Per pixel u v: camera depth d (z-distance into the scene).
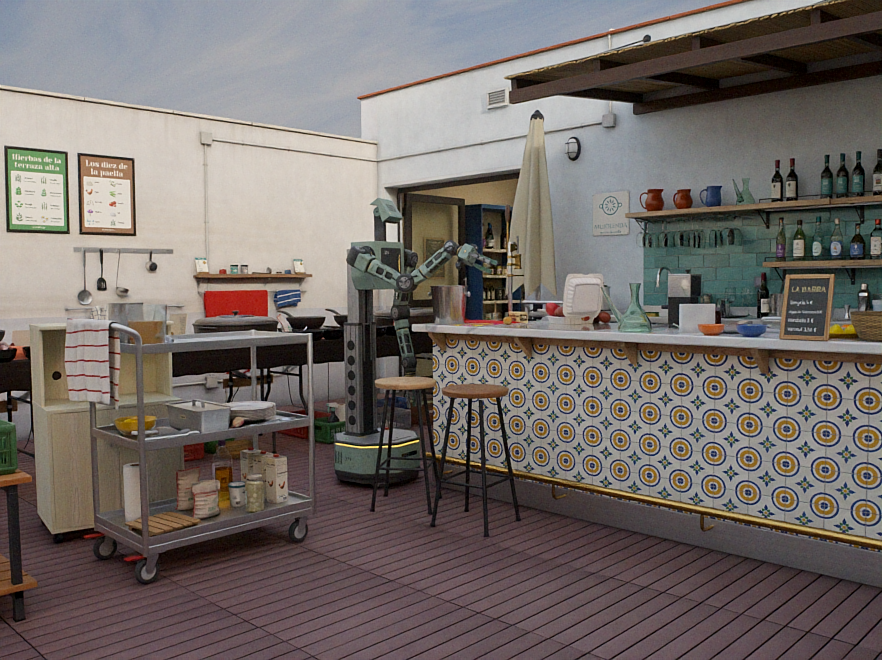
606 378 3.755
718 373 3.359
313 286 7.859
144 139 6.583
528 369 4.072
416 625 2.680
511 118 7.106
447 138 7.663
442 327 4.284
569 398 3.903
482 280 9.166
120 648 2.506
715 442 3.382
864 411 2.957
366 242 4.485
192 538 3.156
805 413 3.112
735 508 3.331
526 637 2.578
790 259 5.441
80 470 3.567
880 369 2.912
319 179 7.866
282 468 3.610
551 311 4.300
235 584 3.061
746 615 2.722
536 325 4.154
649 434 3.604
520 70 7.010
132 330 2.955
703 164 5.865
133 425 3.245
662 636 2.569
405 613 2.781
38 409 3.666
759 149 5.566
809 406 3.100
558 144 6.765
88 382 3.061
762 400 3.231
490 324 4.273
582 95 5.610
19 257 5.921
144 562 3.044
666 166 6.075
